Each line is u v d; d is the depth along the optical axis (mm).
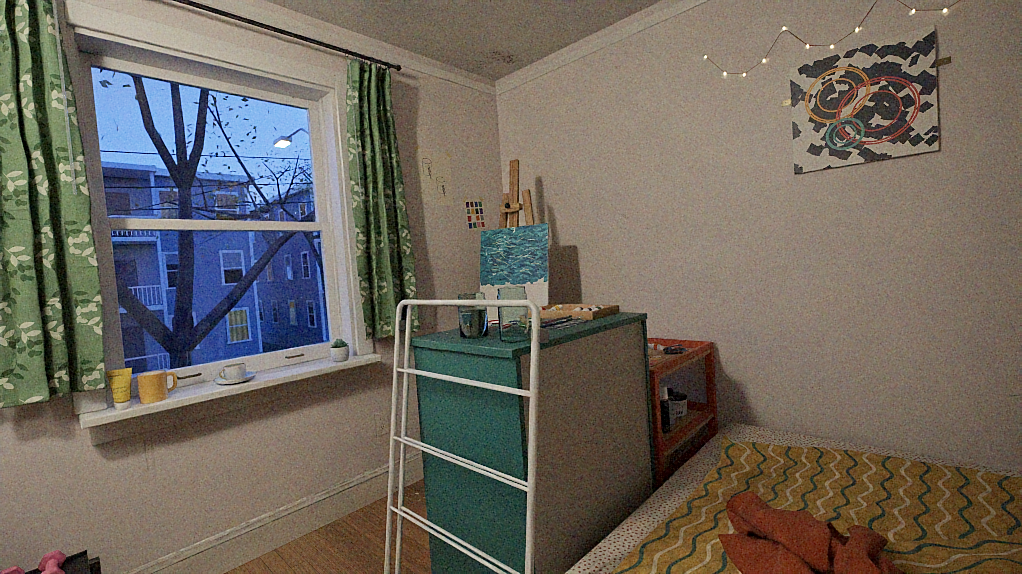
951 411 1524
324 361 2050
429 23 2142
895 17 1543
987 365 1457
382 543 1829
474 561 1237
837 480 1353
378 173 2121
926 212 1528
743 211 1922
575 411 1258
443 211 2538
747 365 1959
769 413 1913
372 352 2177
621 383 1443
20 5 1293
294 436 1924
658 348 2046
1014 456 1431
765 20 1810
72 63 1453
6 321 1271
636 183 2251
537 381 958
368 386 2179
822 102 1687
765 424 1928
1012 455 1434
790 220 1805
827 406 1768
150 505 1569
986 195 1429
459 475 1254
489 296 2377
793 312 1823
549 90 2576
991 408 1458
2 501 1323
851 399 1713
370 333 2109
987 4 1395
